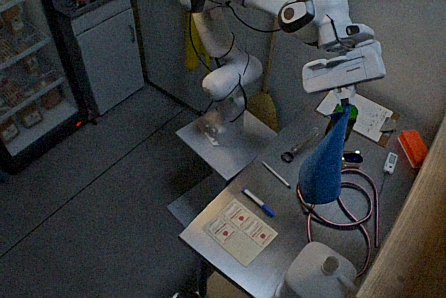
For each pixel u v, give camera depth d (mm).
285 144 1278
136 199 2120
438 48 1168
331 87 801
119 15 2167
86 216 2027
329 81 802
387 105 1470
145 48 2507
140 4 2220
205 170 2278
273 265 981
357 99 1447
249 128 1574
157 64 2530
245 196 1131
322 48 814
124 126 2507
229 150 1489
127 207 2081
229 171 1419
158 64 2521
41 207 2049
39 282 1745
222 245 1017
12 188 2125
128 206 2086
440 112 1309
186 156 2348
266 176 1184
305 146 1274
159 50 2402
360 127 1341
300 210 1101
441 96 1268
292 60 1685
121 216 2040
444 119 746
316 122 1355
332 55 1512
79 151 2345
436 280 504
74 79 2144
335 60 775
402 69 1320
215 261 985
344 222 1075
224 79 1211
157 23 2226
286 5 826
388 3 1199
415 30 1189
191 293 1760
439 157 671
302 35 855
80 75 2313
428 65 1234
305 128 1333
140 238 1954
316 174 928
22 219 1986
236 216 1081
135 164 2291
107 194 2134
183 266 1856
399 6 1177
